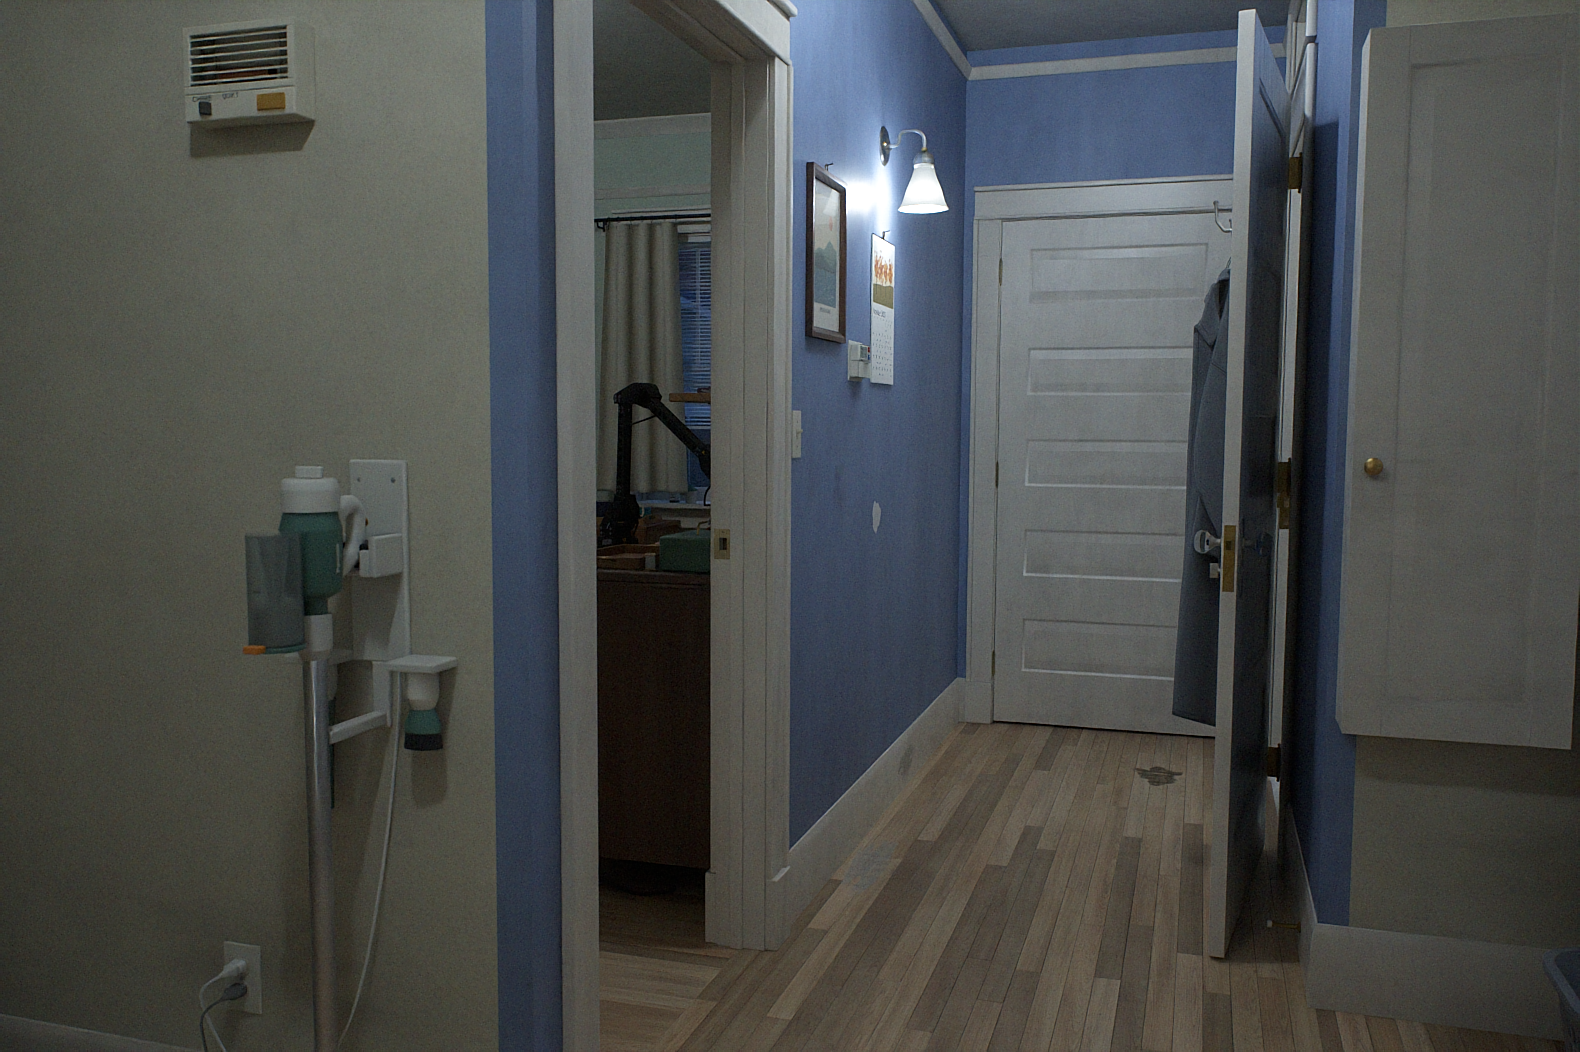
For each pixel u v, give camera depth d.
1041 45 5.116
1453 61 2.447
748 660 3.009
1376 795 2.712
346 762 2.051
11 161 2.164
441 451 1.956
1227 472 2.916
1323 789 2.743
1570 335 2.422
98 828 2.215
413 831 2.023
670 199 6.421
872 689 4.001
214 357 2.069
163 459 2.115
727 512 2.998
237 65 2.001
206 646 2.117
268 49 1.942
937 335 4.804
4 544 2.231
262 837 2.112
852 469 3.694
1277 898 3.407
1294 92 3.980
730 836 3.045
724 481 2.994
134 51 2.072
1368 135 2.500
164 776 2.164
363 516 1.931
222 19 2.017
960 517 5.355
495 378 1.919
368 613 2.003
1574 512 2.442
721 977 2.907
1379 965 2.723
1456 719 2.530
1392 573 2.552
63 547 2.192
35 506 2.204
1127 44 5.018
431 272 1.938
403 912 2.040
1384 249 2.506
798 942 3.104
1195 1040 2.621
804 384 3.227
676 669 3.211
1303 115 3.834
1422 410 2.508
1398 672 2.560
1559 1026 2.627
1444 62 2.452
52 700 2.225
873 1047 2.585
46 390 2.178
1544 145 2.416
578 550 2.042
